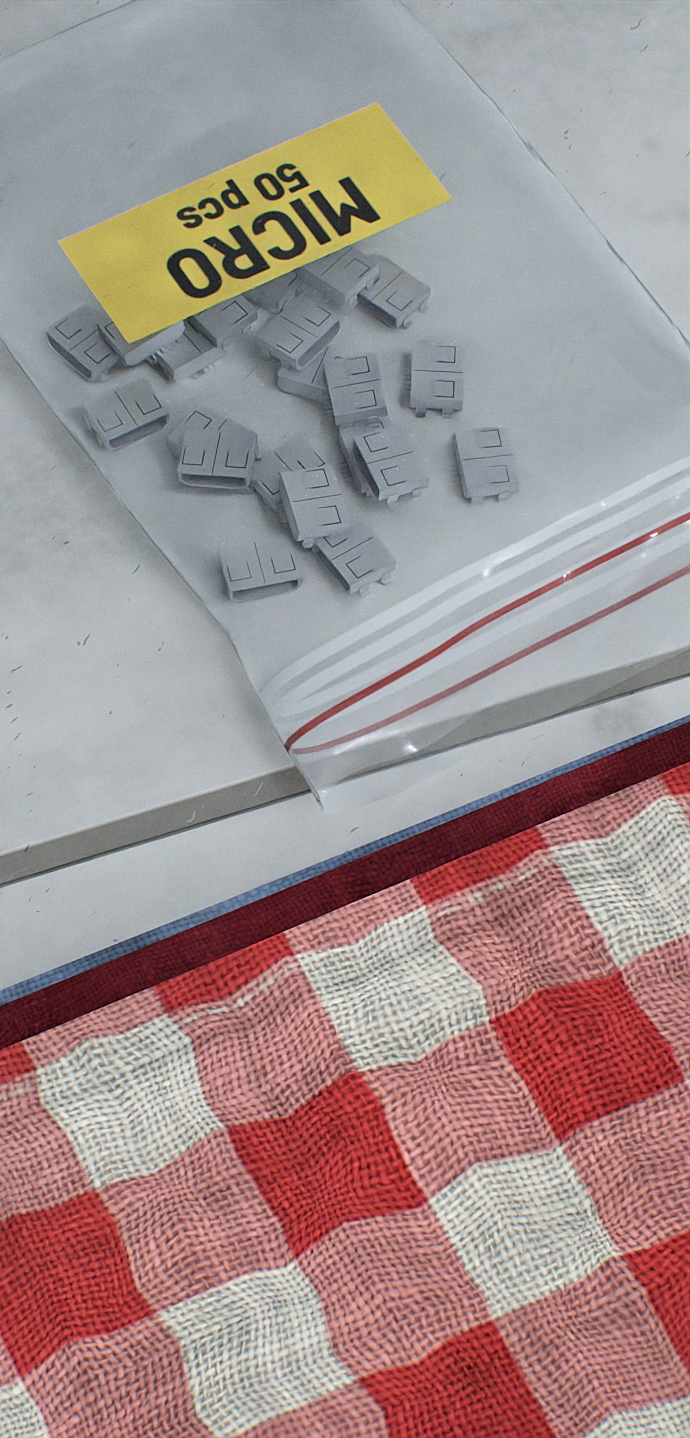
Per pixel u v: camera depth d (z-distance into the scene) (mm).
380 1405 337
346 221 402
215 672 382
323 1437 335
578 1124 352
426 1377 338
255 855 371
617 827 370
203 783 375
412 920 364
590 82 426
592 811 370
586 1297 343
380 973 360
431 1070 355
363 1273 344
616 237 414
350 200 403
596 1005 359
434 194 404
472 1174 349
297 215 402
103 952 364
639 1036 357
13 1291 342
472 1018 358
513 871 367
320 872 369
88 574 389
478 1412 337
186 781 375
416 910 364
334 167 406
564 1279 344
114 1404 336
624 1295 343
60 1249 344
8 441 397
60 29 429
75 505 393
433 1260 345
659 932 363
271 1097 353
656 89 425
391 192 404
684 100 425
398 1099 353
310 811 374
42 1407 336
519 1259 345
